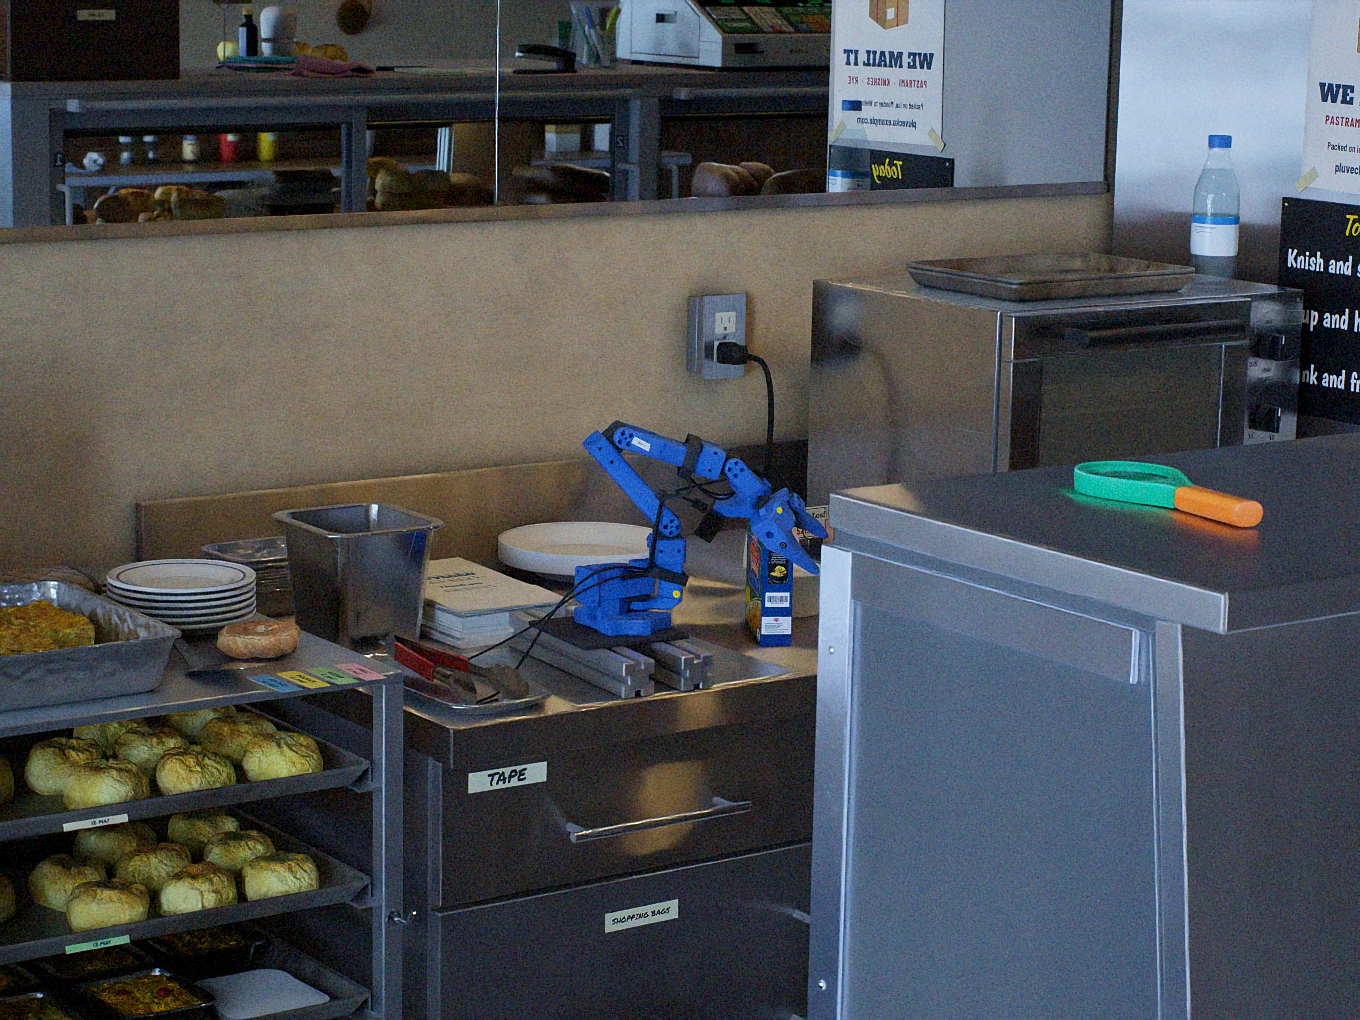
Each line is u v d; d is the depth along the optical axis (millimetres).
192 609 3420
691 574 4124
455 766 3328
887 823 1770
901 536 1736
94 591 3589
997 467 4054
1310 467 1896
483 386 4173
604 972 3527
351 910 3540
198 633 3454
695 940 3596
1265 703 1602
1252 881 1605
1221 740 1585
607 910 3515
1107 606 1608
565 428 4261
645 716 3464
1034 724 1659
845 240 4488
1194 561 1608
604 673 3507
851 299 4263
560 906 3476
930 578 1713
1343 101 4352
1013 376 4016
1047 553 1639
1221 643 1581
